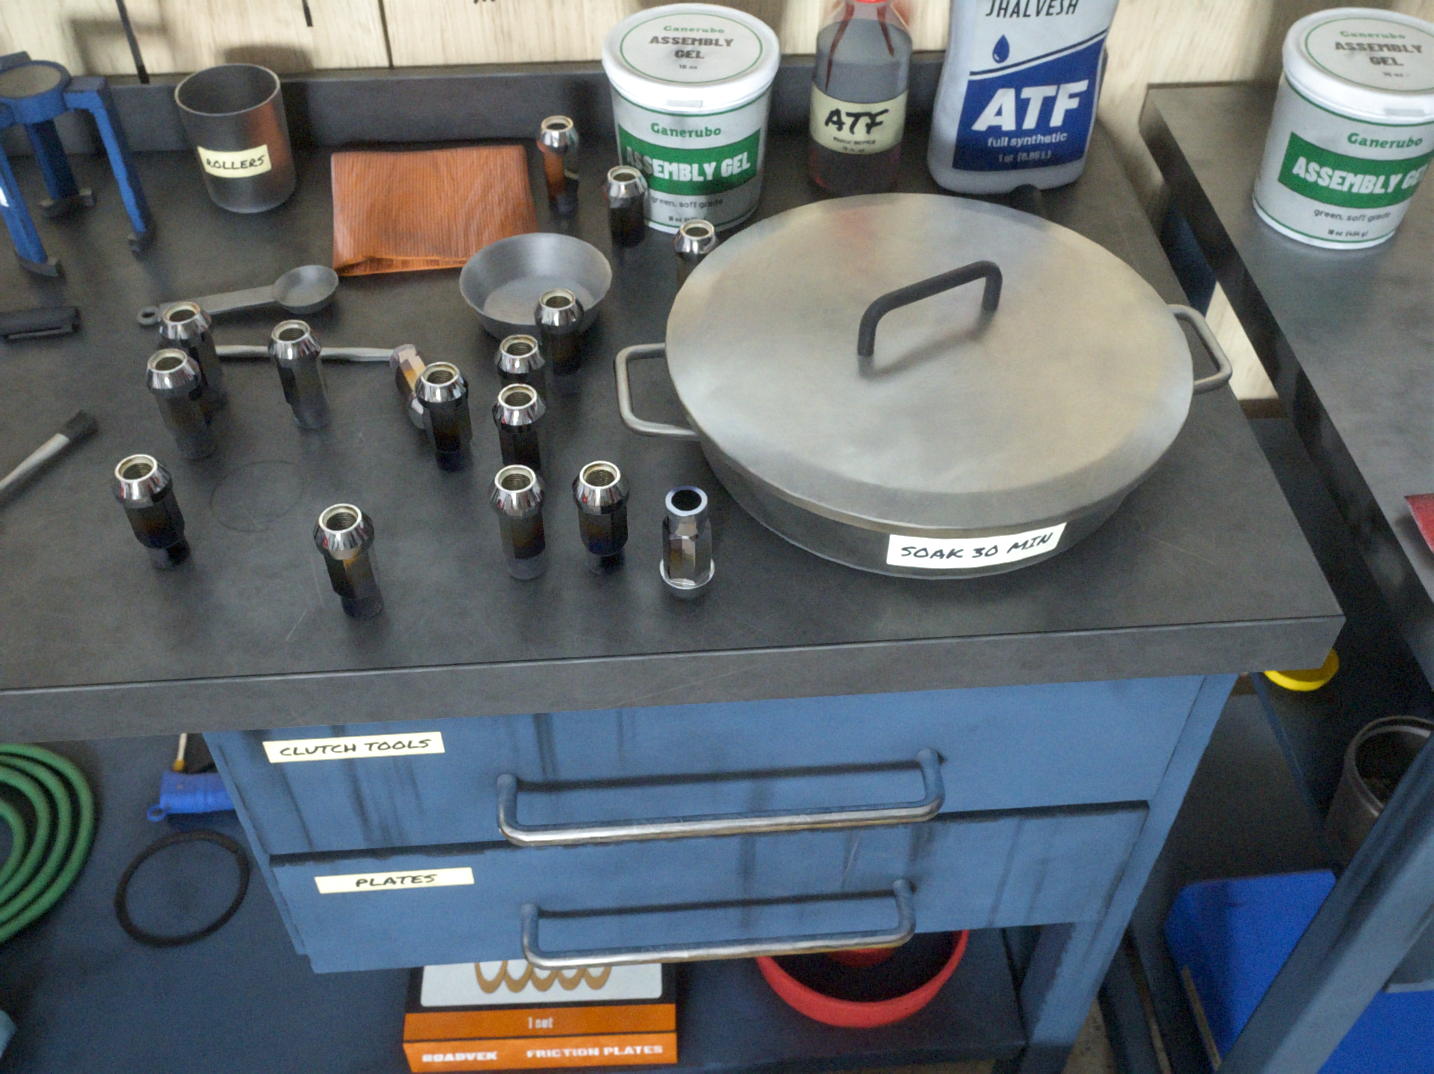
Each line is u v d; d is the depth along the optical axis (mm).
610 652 684
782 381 724
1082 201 951
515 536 690
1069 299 772
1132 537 739
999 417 706
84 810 1245
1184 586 716
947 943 1178
